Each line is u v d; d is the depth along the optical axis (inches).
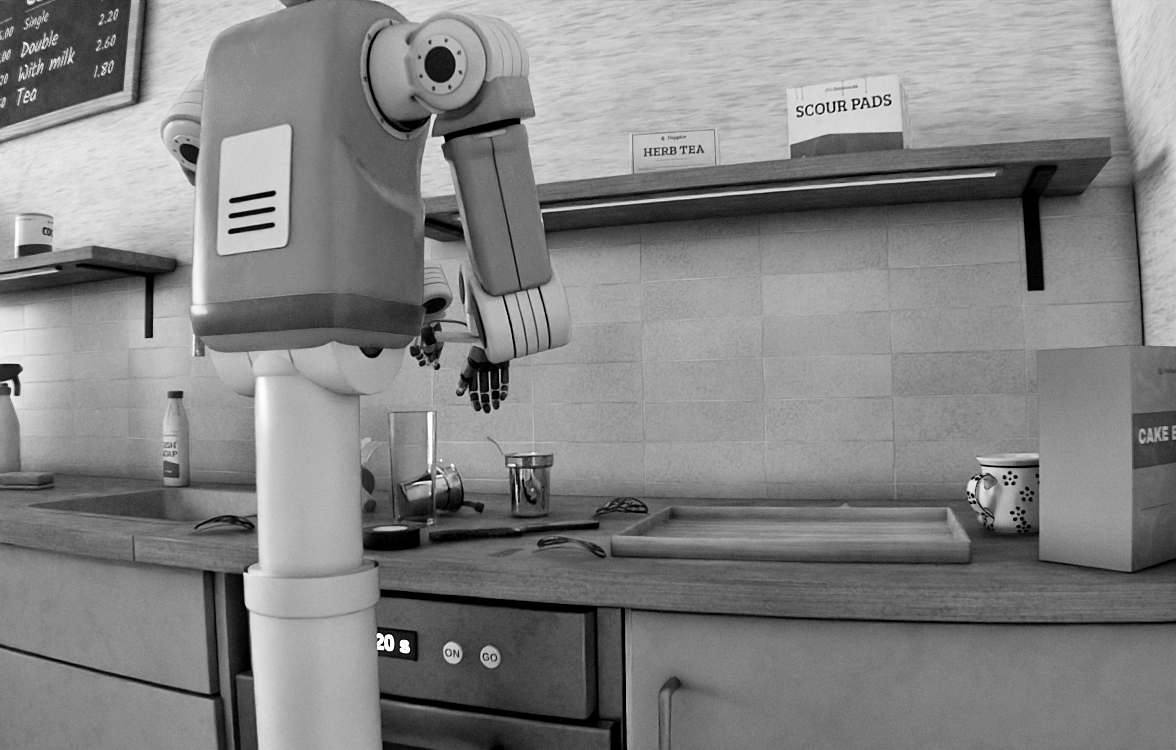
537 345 30.96
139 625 42.86
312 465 28.27
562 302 30.41
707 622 32.55
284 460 28.18
